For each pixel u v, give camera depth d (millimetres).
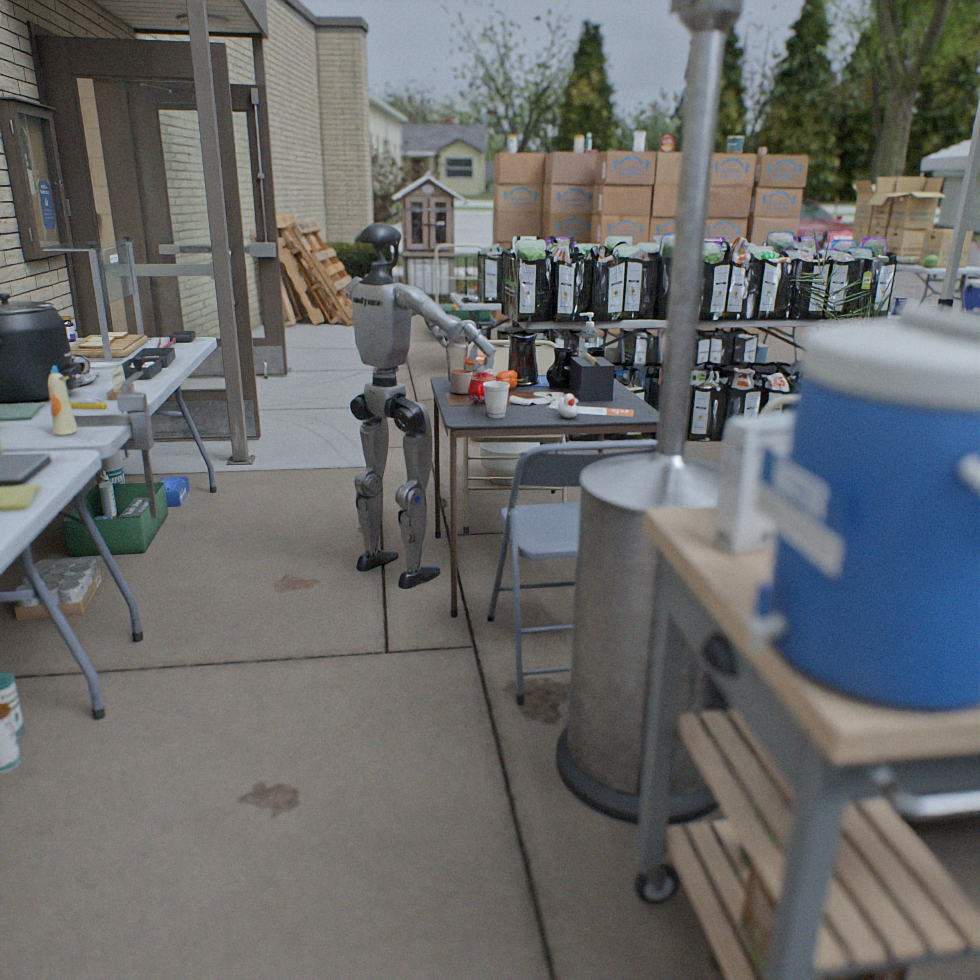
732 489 1297
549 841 1907
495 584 2706
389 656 2655
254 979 1564
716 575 1248
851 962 1116
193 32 3778
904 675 895
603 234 8359
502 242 9132
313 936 1656
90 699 2409
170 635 2759
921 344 840
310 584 3131
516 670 2412
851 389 863
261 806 2002
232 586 3106
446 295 10949
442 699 2435
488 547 3481
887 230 9405
